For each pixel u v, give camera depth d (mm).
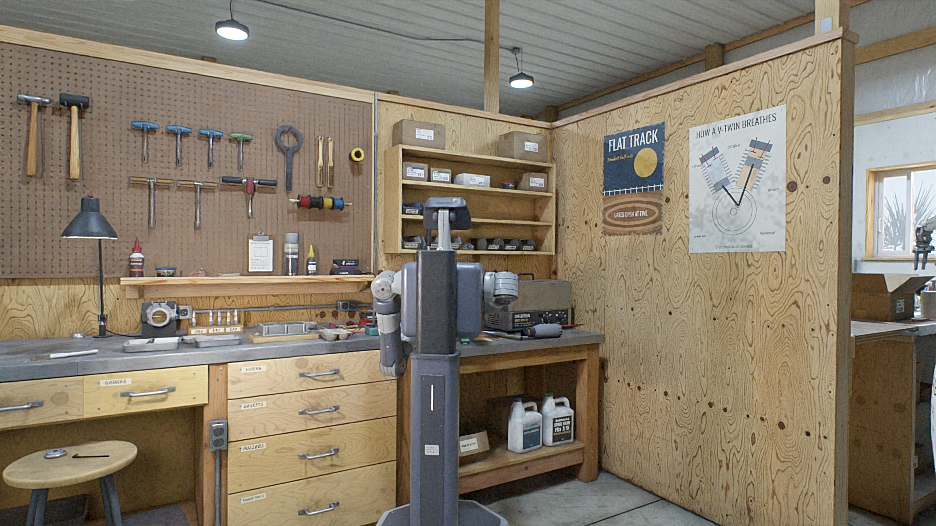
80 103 2108
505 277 1900
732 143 2376
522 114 8919
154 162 2291
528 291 2960
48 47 2092
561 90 7619
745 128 2324
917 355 2951
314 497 2060
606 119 3044
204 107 2389
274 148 2548
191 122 2363
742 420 2336
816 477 2073
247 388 1928
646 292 2795
